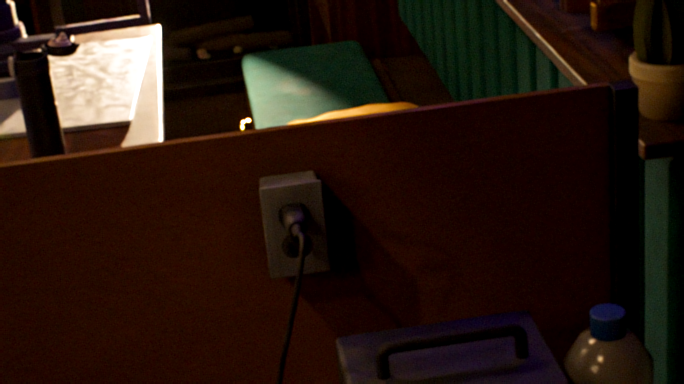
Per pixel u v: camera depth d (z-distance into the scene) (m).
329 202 1.546
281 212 1.496
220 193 1.523
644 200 2.040
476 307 1.628
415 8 3.892
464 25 3.204
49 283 1.538
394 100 3.937
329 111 3.666
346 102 3.720
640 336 2.143
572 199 1.587
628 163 1.558
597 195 1.590
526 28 2.377
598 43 2.226
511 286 1.623
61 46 2.566
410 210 1.564
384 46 4.356
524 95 1.529
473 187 1.563
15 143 2.833
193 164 1.504
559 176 1.573
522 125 1.540
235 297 1.578
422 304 1.616
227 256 1.555
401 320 1.621
